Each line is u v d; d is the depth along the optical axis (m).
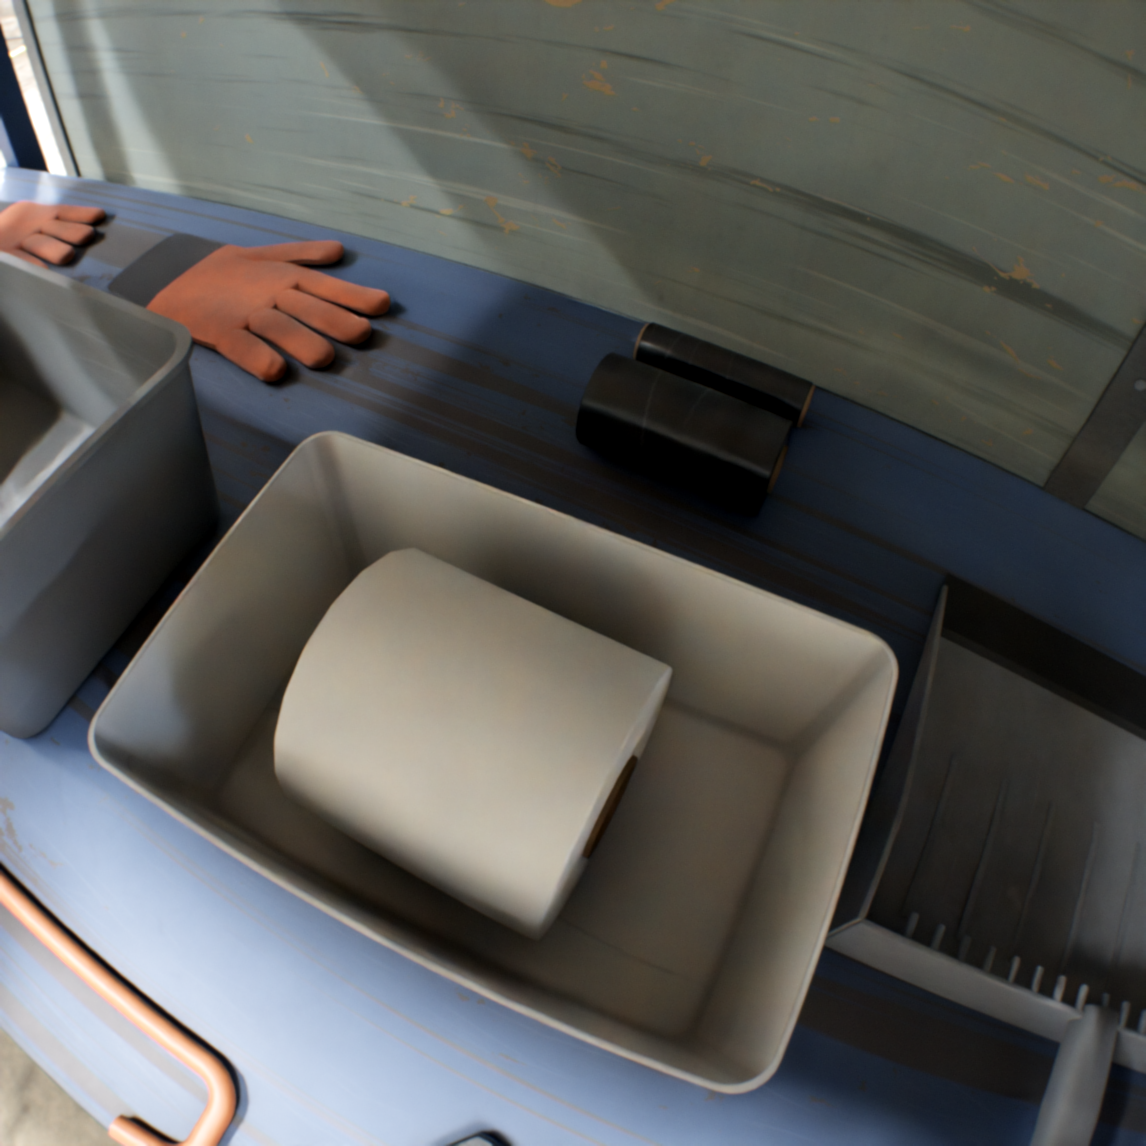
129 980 0.276
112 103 0.707
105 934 0.286
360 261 0.554
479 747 0.233
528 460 0.443
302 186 0.696
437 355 0.493
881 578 0.405
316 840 0.317
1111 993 0.273
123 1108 0.243
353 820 0.251
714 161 0.501
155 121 0.704
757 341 0.604
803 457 0.452
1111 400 0.467
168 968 0.281
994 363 0.506
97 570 0.328
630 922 0.303
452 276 0.543
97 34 0.629
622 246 0.596
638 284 0.618
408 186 0.643
